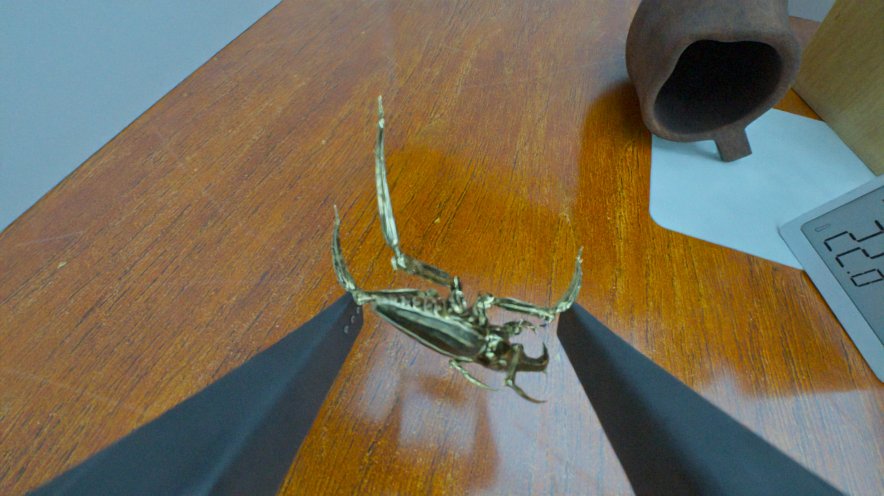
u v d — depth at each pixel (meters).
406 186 0.288
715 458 0.053
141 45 0.301
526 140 0.325
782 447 0.199
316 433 0.191
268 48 0.385
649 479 0.063
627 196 0.295
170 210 0.264
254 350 0.213
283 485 0.178
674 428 0.060
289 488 0.177
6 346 0.206
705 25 0.228
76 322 0.216
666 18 0.271
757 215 0.290
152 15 0.302
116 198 0.267
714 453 0.054
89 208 0.261
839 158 0.335
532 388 0.209
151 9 0.300
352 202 0.277
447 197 0.284
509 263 0.254
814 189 0.310
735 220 0.286
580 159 0.316
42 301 0.222
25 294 0.223
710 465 0.052
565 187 0.297
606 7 0.479
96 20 0.265
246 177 0.285
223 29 0.374
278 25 0.411
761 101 0.265
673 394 0.069
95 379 0.199
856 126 0.335
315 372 0.082
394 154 0.307
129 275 0.234
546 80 0.378
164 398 0.196
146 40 0.303
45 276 0.231
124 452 0.050
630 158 0.320
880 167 0.319
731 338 0.232
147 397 0.196
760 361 0.225
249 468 0.056
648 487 0.063
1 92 0.226
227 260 0.244
